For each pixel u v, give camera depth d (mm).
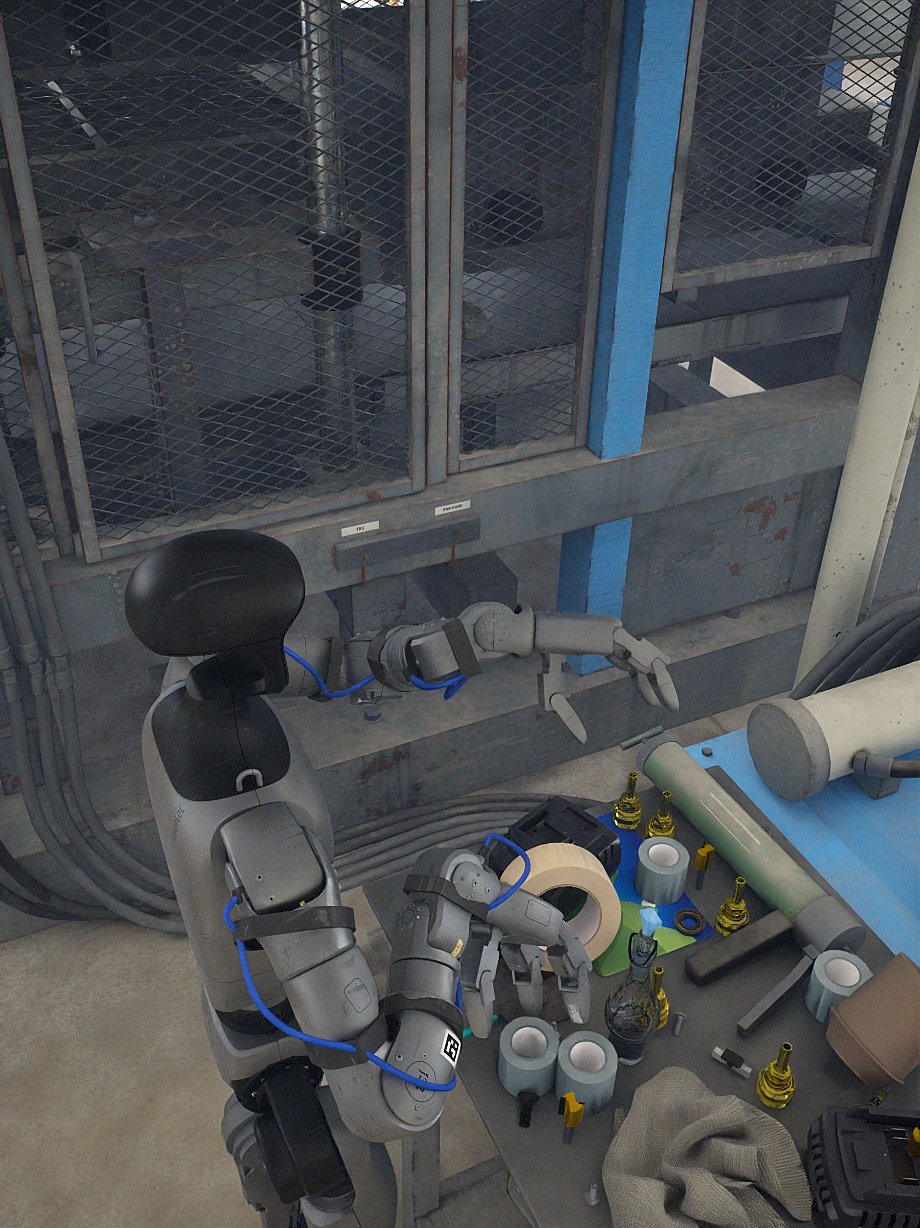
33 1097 1990
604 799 2580
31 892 2124
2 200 1639
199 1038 2087
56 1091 2000
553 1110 1119
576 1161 1079
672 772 1421
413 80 1758
